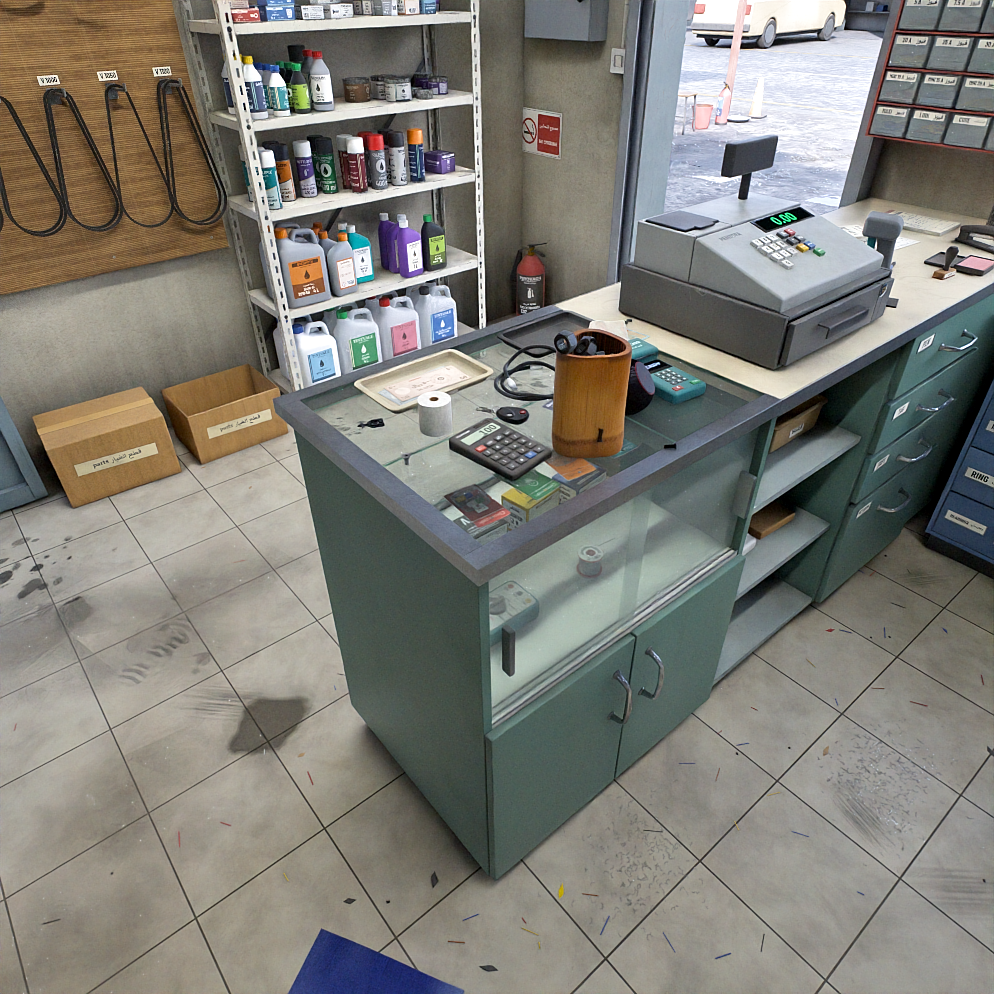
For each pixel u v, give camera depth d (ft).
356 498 3.970
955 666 6.526
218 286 9.657
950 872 5.037
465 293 12.462
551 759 4.455
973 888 4.948
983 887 4.953
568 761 4.645
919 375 5.656
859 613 7.075
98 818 5.421
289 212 8.686
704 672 5.586
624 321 5.029
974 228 6.456
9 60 7.184
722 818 5.374
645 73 9.522
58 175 7.802
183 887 5.004
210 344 9.952
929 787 5.562
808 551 6.661
